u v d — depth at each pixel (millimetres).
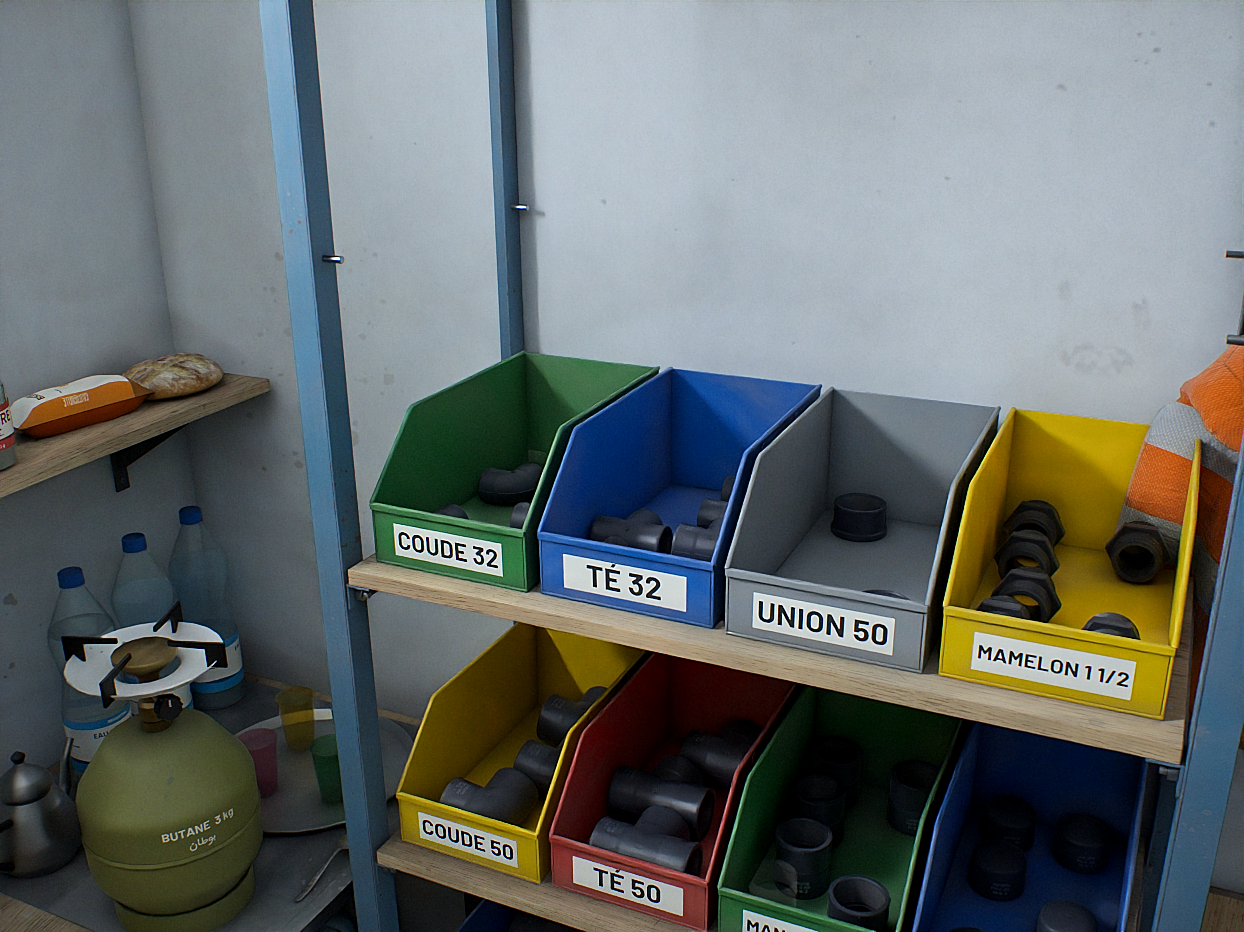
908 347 1350
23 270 1570
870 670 1068
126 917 1388
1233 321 1199
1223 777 943
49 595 1682
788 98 1317
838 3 1262
